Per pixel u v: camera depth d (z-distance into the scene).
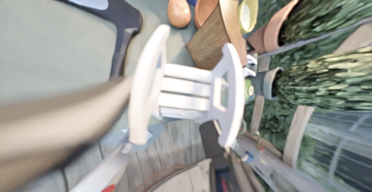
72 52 0.134
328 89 0.179
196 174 1.192
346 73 0.167
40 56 0.128
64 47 0.131
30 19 0.125
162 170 1.104
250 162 0.739
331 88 0.171
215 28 0.105
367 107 0.180
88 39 0.136
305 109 0.493
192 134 1.209
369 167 1.730
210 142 0.066
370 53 0.177
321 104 0.198
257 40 0.265
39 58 0.129
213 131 0.071
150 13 0.164
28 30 0.125
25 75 0.129
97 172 0.271
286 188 0.595
